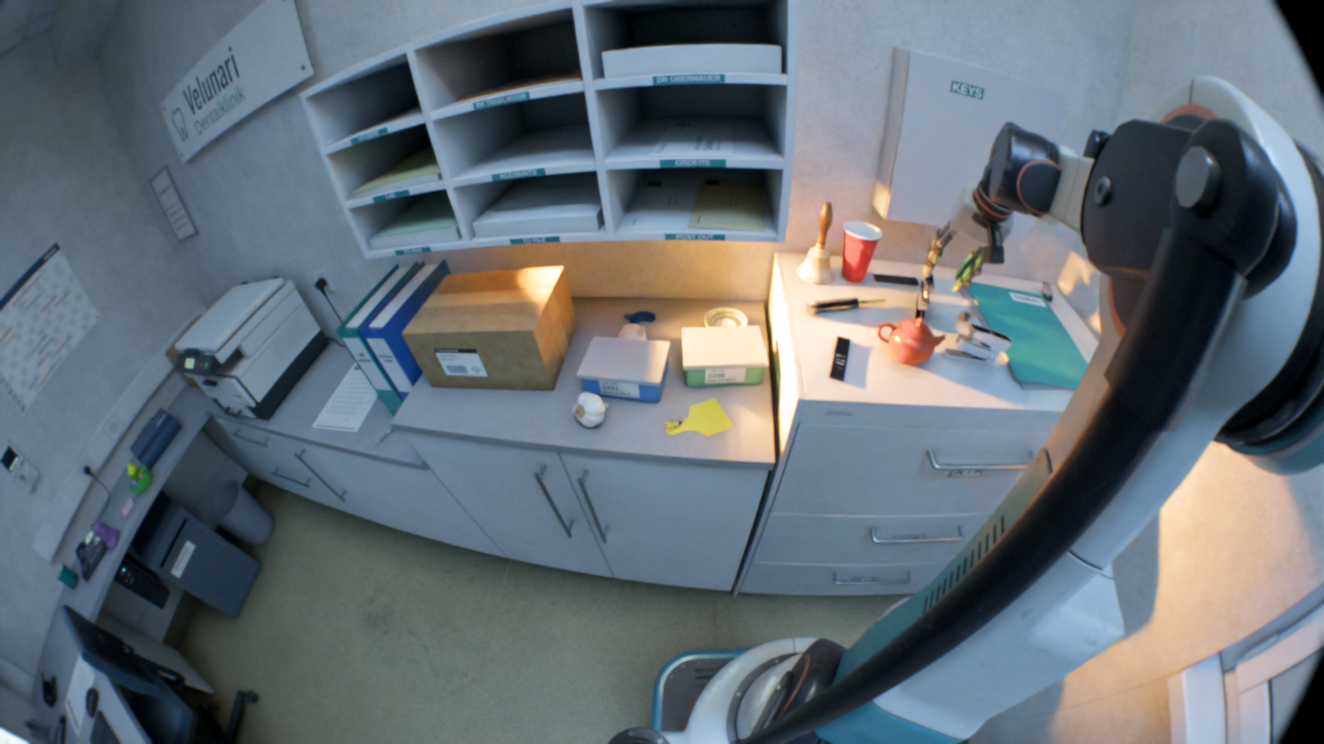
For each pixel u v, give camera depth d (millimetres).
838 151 701
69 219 595
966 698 134
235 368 987
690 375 781
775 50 377
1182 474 52
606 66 420
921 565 960
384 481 1113
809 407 588
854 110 635
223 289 1327
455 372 832
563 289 878
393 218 730
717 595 1319
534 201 648
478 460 868
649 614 1297
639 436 736
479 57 557
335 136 542
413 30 624
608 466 781
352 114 565
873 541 805
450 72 498
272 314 1087
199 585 1064
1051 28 366
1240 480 177
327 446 1012
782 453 678
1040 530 57
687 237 567
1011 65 460
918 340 561
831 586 1133
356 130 585
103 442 849
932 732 151
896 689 165
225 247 1141
